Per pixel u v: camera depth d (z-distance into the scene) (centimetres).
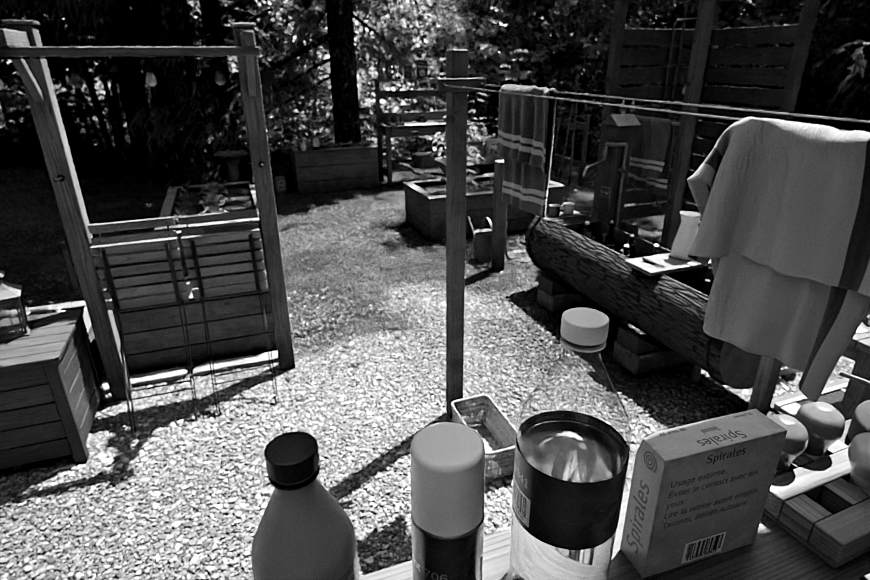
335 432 275.0
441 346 354.5
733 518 48.7
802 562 49.4
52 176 250.5
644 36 436.0
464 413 272.4
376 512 225.2
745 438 45.4
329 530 33.3
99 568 201.2
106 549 209.9
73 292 437.6
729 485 46.6
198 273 283.7
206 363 329.6
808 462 57.3
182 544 211.9
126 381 275.6
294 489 31.7
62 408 241.5
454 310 258.5
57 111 246.0
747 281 98.1
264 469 248.6
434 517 36.0
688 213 319.3
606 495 38.1
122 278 271.8
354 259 504.1
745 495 47.9
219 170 755.8
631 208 494.6
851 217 78.5
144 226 270.9
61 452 249.3
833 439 56.2
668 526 46.2
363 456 257.9
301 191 735.7
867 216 77.3
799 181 83.6
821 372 86.4
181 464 251.7
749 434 45.8
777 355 97.6
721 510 47.6
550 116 180.9
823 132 80.7
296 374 323.6
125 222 267.4
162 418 284.4
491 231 480.4
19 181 821.6
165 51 224.6
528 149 190.9
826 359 85.4
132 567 202.5
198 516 224.9
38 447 244.8
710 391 305.0
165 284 280.3
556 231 393.5
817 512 51.0
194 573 200.0
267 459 31.4
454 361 269.5
